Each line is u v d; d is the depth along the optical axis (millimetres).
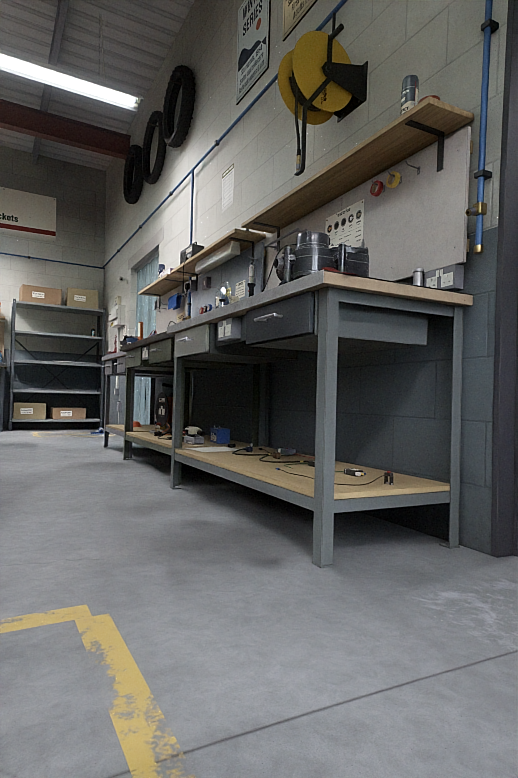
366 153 2121
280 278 2107
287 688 913
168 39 5034
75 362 7376
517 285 1777
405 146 2059
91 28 4935
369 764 735
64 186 7661
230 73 3827
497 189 1777
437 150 1968
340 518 2222
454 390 1827
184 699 873
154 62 5374
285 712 845
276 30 3218
